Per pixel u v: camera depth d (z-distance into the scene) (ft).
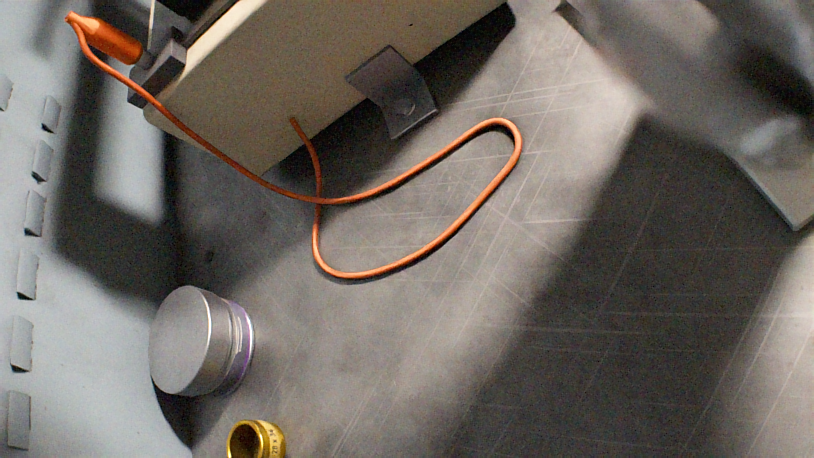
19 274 1.047
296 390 1.085
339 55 1.036
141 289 1.338
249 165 1.240
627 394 0.730
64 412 1.007
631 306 0.765
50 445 0.946
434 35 1.048
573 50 0.949
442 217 1.008
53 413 0.985
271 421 1.100
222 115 1.090
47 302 1.094
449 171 1.030
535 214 0.901
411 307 0.988
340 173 1.199
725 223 0.717
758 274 0.670
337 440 0.991
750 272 0.678
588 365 0.776
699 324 0.700
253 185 1.372
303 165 1.280
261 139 1.179
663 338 0.724
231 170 1.452
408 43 1.051
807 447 0.569
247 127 1.138
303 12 0.932
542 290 0.854
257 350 1.185
